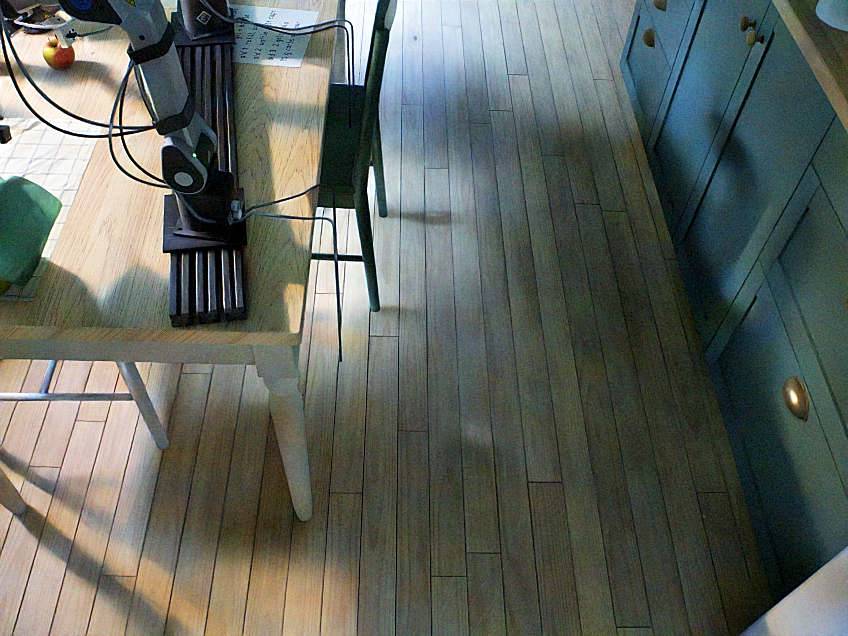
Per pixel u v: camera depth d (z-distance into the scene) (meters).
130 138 1.406
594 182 2.529
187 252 1.195
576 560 1.722
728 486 1.854
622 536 1.763
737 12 1.825
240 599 1.632
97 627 1.579
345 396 1.963
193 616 1.604
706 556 1.741
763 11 1.676
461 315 2.146
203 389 1.955
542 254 2.307
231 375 1.986
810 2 1.530
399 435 1.901
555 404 1.979
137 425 1.881
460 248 2.306
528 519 1.779
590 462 1.887
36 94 1.476
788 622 1.196
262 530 1.731
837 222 1.384
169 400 1.930
